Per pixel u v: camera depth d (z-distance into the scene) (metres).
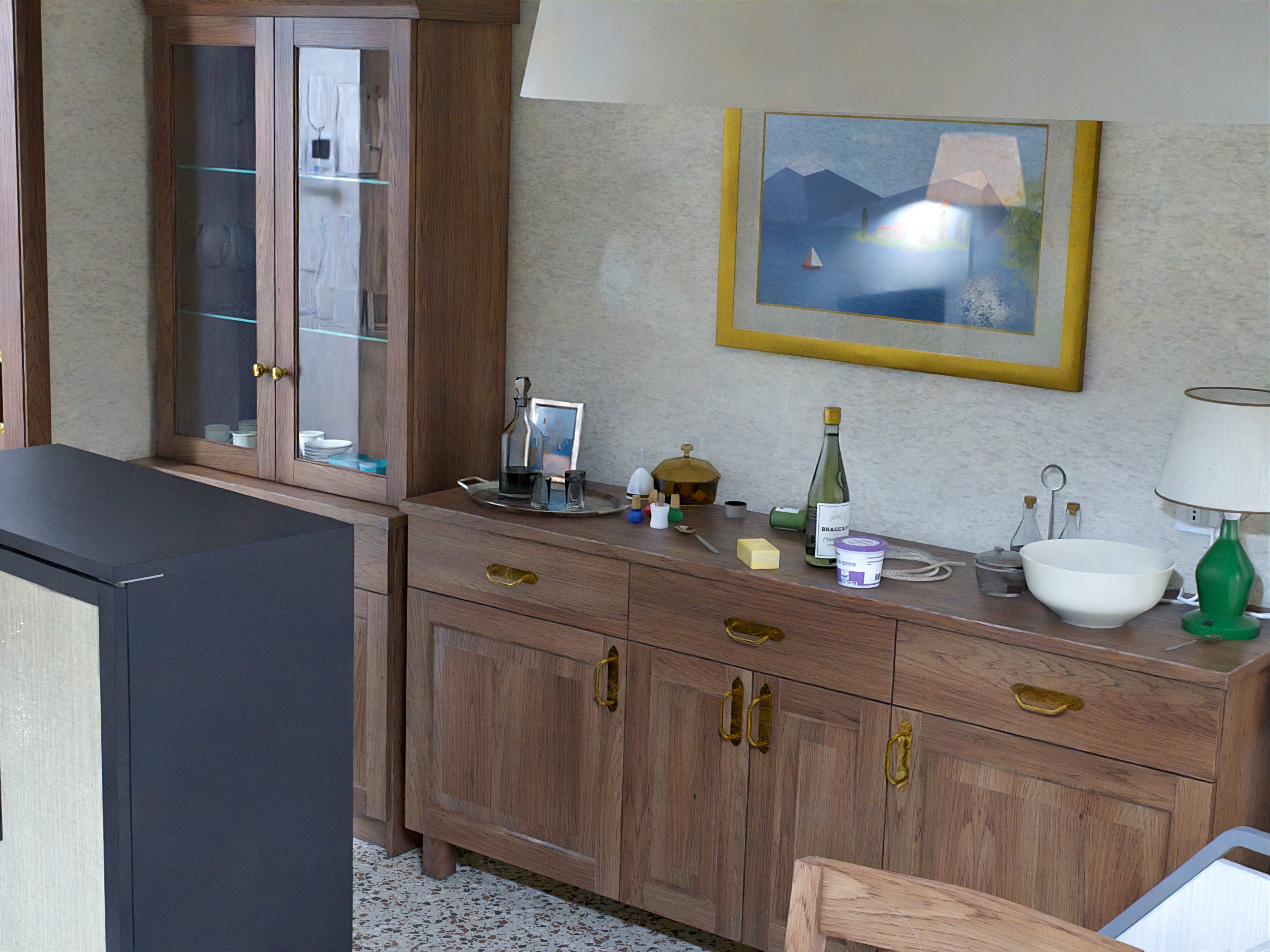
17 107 4.471
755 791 3.758
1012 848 3.439
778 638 3.676
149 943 3.148
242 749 3.223
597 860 4.023
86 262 4.681
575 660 3.998
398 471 4.382
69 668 3.121
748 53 0.870
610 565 3.899
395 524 4.330
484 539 4.094
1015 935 2.051
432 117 4.273
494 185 4.460
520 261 4.521
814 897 2.161
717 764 3.814
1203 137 3.523
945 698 3.479
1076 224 3.661
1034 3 0.851
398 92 4.232
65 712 3.145
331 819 3.384
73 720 3.132
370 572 4.383
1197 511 3.612
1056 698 3.345
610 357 4.400
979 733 3.447
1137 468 3.682
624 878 3.986
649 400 4.350
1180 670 3.191
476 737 4.185
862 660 3.573
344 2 4.280
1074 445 3.752
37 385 4.611
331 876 3.404
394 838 4.490
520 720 4.102
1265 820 3.428
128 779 3.071
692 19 0.886
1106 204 3.649
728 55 0.875
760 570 3.704
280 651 3.248
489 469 4.584
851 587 3.601
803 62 0.860
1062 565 3.531
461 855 4.525
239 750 3.219
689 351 4.267
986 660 3.419
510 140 4.492
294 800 3.318
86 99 4.616
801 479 4.136
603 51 0.924
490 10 4.337
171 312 4.775
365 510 4.369
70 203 4.622
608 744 3.964
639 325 4.340
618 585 3.894
